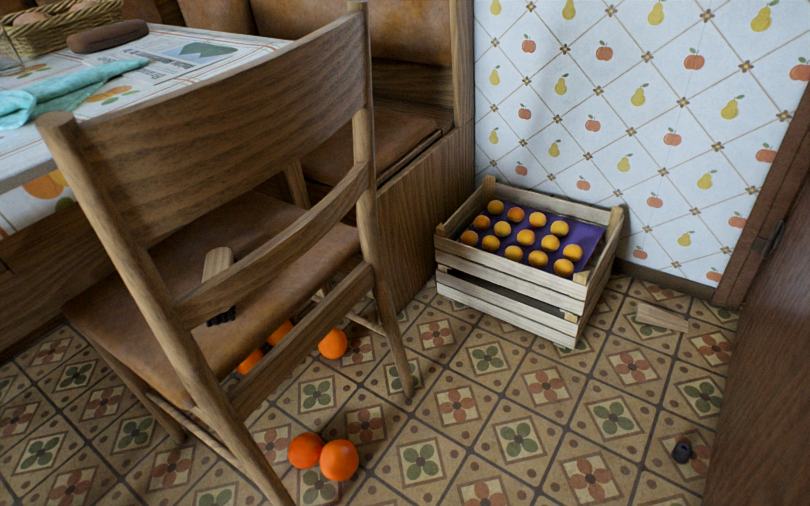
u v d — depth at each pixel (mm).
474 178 1440
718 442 888
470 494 908
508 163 1347
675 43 942
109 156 364
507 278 1127
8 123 656
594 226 1233
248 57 799
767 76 886
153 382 642
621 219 1168
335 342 1146
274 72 440
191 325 517
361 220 775
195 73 759
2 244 609
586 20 1013
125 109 363
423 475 946
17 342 1311
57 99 724
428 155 1172
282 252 569
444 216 1346
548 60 1111
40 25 946
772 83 887
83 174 356
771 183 975
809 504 423
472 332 1220
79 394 1187
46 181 569
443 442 995
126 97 706
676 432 963
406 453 985
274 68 439
